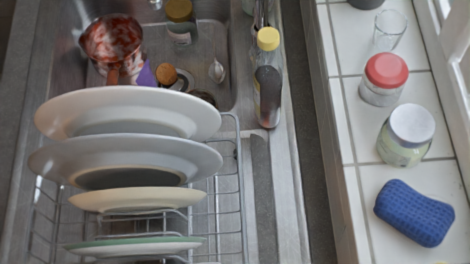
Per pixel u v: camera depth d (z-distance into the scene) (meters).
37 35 1.074
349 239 0.726
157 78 1.184
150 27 1.291
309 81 0.999
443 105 0.769
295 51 1.034
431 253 0.673
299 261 0.833
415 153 0.710
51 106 0.691
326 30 0.853
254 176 0.909
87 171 0.683
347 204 0.724
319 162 0.917
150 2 0.872
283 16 1.077
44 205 0.903
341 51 0.831
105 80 1.221
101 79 1.222
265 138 0.942
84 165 0.673
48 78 1.024
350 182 0.724
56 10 1.106
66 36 1.131
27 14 1.108
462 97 0.722
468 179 0.699
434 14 0.793
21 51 1.061
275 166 0.914
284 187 0.895
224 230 0.869
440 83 0.775
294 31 1.058
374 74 0.736
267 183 0.902
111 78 1.134
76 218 0.890
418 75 0.804
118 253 0.676
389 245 0.680
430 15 0.796
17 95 1.010
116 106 0.690
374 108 0.779
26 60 1.049
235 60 1.027
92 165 0.670
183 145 0.665
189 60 1.239
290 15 1.078
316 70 0.933
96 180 0.733
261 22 0.931
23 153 0.946
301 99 0.980
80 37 1.192
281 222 0.865
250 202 0.891
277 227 0.862
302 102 0.977
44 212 0.897
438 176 0.723
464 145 0.705
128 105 0.690
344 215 0.752
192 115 0.741
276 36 0.777
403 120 0.682
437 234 0.642
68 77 1.118
